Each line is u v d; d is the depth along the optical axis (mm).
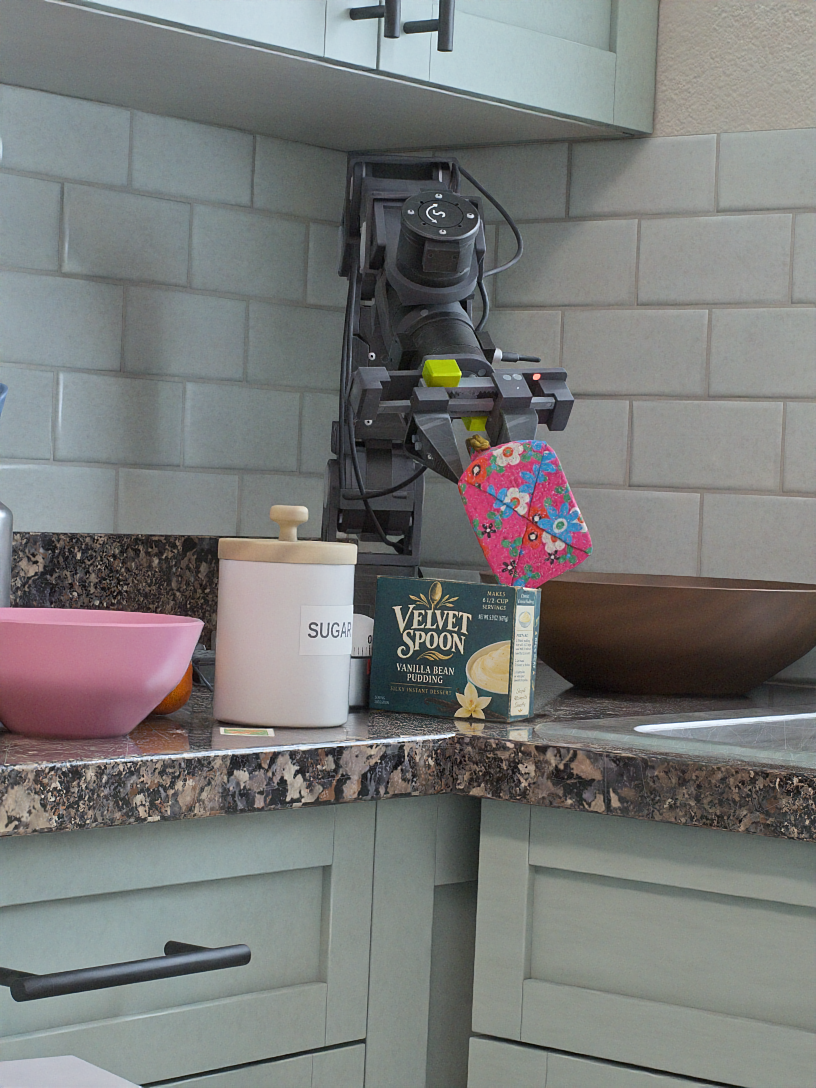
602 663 2005
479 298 2417
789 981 1527
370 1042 1631
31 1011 1419
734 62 2252
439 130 2322
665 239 2291
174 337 2322
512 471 1788
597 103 2230
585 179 2344
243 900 1545
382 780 1586
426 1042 1674
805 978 1520
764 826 1498
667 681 2006
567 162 2359
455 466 1846
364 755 1572
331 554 1622
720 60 2261
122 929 1469
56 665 1461
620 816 1560
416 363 1906
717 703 1971
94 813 1402
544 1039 1625
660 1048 1572
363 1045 1623
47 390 2209
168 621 1577
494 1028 1649
